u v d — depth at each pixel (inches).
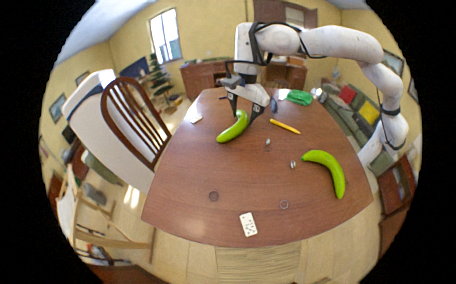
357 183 6.73
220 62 60.43
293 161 9.79
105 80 10.69
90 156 19.36
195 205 8.30
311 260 13.24
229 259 10.11
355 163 8.62
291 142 12.55
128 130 20.09
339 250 10.54
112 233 15.92
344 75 49.44
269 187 9.10
